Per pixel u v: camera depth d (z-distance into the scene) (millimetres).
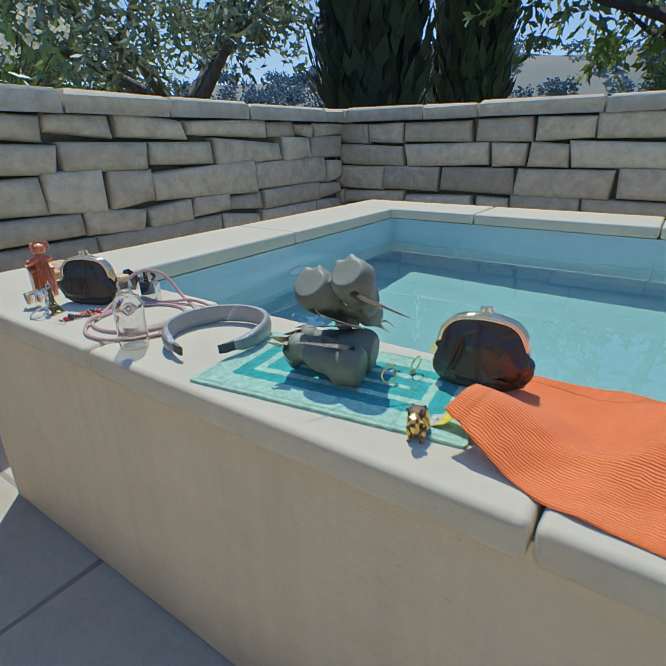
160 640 827
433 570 464
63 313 815
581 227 1625
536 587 403
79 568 968
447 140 2507
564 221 1650
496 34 5980
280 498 569
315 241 1617
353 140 2810
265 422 496
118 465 797
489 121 2364
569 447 415
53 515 1070
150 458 725
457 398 442
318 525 544
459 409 432
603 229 1590
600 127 2111
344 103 5296
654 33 5373
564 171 2249
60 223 1638
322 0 5175
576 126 2161
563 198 2289
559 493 378
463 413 429
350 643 579
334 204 2896
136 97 1755
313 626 613
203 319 747
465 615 459
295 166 2548
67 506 1000
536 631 417
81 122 1632
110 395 736
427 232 1945
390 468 420
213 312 750
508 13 5882
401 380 561
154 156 1875
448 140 2504
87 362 683
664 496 364
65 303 866
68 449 900
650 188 2078
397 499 421
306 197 2670
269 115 2297
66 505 1002
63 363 797
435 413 493
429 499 401
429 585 473
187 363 623
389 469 420
